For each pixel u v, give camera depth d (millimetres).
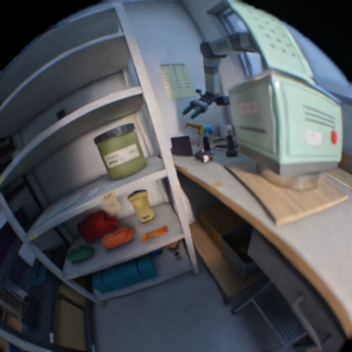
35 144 283
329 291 64
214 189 334
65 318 513
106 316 810
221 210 1018
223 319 655
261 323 529
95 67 327
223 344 509
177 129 812
